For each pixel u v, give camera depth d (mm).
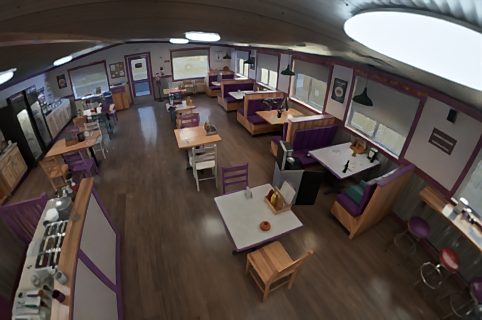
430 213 2183
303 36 1568
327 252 2457
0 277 1256
